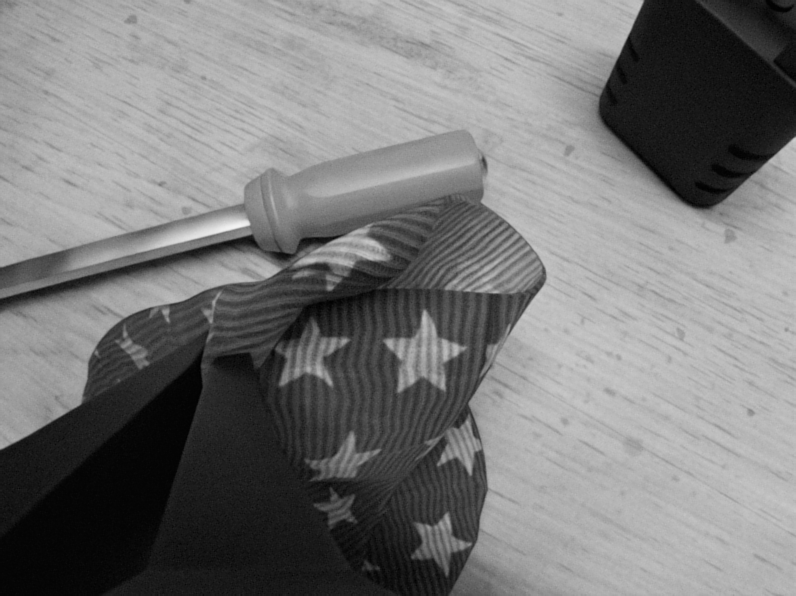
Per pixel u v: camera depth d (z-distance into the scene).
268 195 0.158
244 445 0.061
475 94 0.192
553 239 0.177
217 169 0.190
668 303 0.170
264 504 0.052
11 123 0.201
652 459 0.159
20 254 0.187
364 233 0.091
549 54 0.194
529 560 0.155
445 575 0.151
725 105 0.137
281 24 0.204
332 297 0.094
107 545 0.063
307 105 0.194
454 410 0.119
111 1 0.212
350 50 0.199
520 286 0.123
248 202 0.160
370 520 0.152
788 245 0.172
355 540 0.152
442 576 0.151
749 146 0.140
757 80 0.124
